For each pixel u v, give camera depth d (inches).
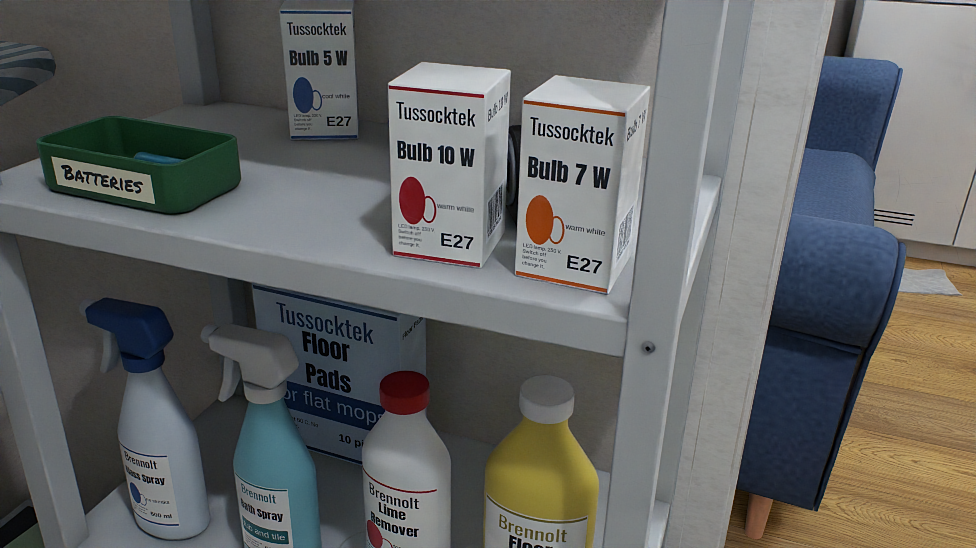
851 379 49.93
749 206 29.45
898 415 72.53
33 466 29.54
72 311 44.56
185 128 26.19
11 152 41.18
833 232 45.49
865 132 84.11
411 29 31.47
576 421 36.45
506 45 30.48
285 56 29.00
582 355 34.93
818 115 85.24
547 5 29.38
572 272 20.41
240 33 34.04
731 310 31.32
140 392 29.42
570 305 19.80
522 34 30.11
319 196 25.57
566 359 35.28
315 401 35.38
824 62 84.66
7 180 26.04
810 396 50.49
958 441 69.54
